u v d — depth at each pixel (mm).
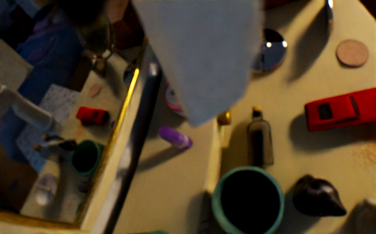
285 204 99
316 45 215
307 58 217
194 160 187
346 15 188
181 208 140
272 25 324
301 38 249
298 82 206
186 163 191
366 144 76
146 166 223
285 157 144
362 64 129
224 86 53
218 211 109
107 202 195
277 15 328
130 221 154
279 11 329
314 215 63
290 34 274
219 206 117
